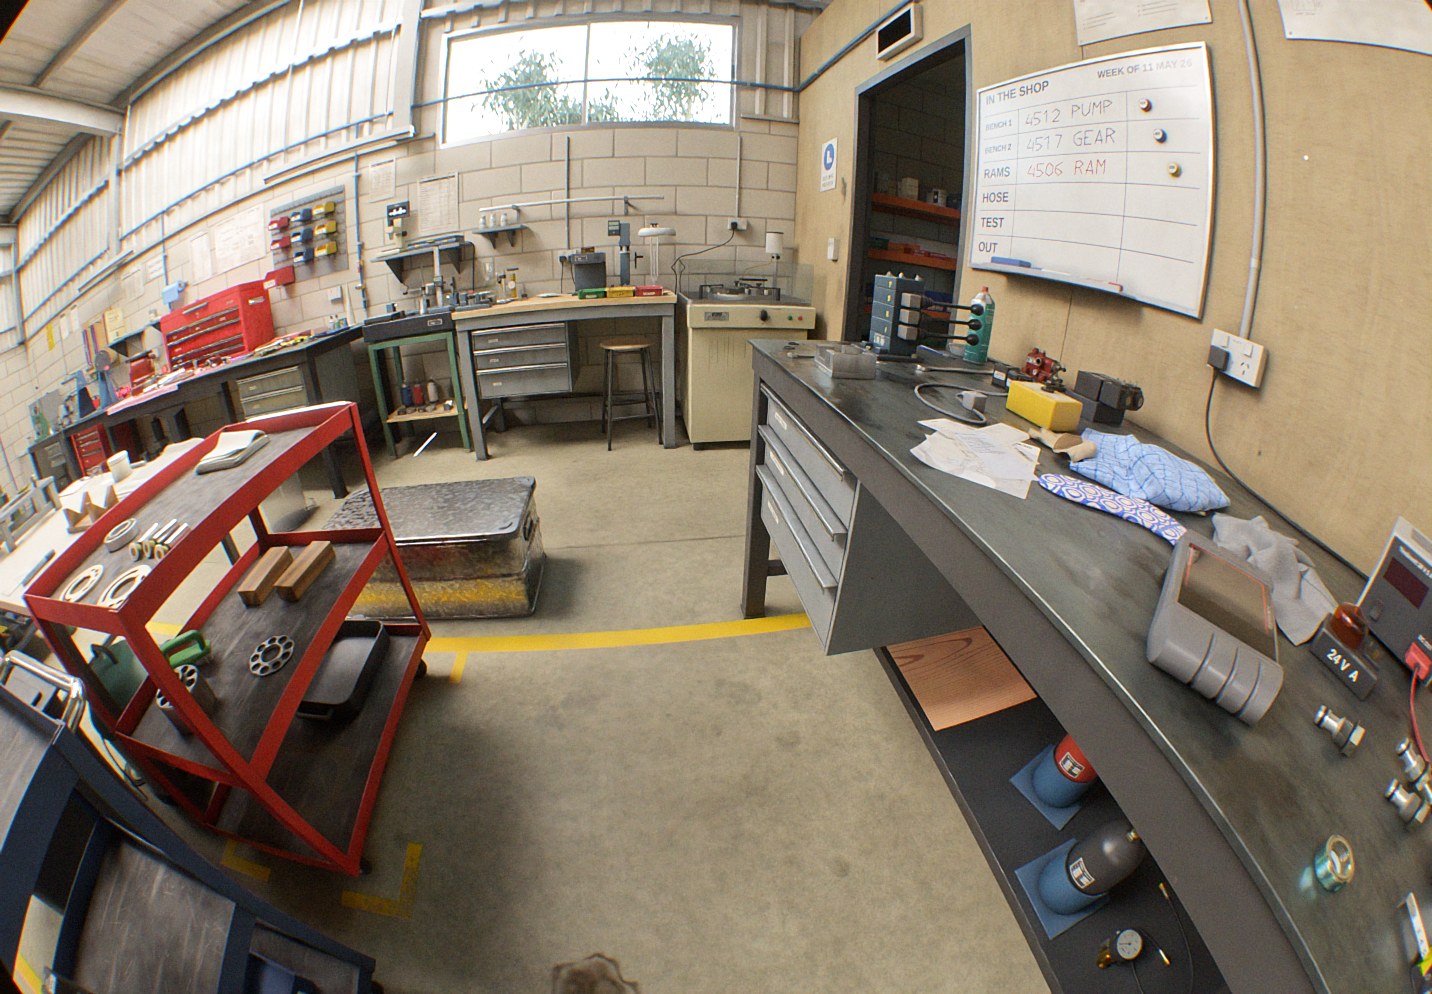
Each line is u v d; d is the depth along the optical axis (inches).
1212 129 16.01
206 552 17.23
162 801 20.43
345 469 101.45
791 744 45.92
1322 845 2.88
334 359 86.08
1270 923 2.77
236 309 77.85
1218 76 13.03
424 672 48.92
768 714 49.44
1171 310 26.55
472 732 44.09
